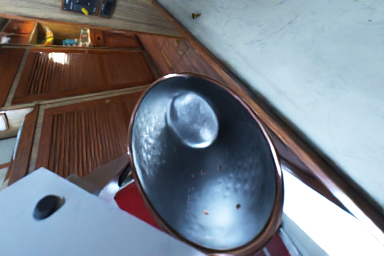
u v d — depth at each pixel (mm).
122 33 2312
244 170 97
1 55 1141
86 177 68
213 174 114
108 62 1618
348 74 207
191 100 166
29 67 1161
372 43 193
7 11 500
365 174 189
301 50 250
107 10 637
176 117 164
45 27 1935
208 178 112
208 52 389
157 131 143
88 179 67
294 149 224
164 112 164
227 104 130
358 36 203
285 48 268
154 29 904
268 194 66
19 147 719
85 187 59
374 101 188
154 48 2028
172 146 143
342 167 204
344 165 203
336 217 267
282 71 268
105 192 65
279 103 268
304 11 251
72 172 734
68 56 1431
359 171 193
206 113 155
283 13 275
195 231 69
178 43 1635
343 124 207
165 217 71
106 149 886
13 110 851
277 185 60
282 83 267
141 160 96
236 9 351
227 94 114
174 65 1643
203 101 161
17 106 869
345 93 208
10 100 938
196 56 1389
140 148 103
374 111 188
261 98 292
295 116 249
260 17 307
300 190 308
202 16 436
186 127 156
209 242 63
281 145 819
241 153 108
